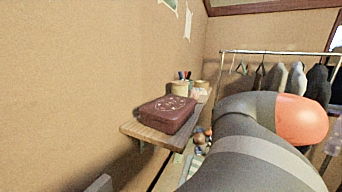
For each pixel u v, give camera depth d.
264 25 1.065
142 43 0.343
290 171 0.108
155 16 0.381
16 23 0.137
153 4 0.362
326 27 0.924
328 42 0.927
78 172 0.230
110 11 0.239
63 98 0.189
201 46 1.134
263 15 1.052
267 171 0.106
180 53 0.642
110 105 0.274
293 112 0.221
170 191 0.495
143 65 0.363
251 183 0.098
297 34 0.996
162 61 0.470
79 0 0.188
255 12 1.052
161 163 0.634
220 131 0.200
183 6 0.580
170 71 0.557
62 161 0.201
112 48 0.256
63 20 0.174
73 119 0.207
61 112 0.189
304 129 0.213
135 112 0.363
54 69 0.173
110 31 0.246
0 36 0.128
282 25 1.019
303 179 0.104
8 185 0.150
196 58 1.016
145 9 0.333
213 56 1.293
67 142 0.204
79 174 0.232
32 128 0.162
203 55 1.311
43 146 0.175
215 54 1.280
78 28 0.193
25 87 0.150
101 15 0.224
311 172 0.116
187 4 0.625
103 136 0.270
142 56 0.352
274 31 1.049
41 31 0.156
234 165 0.116
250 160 0.117
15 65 0.141
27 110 0.155
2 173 0.144
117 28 0.260
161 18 0.416
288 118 0.222
